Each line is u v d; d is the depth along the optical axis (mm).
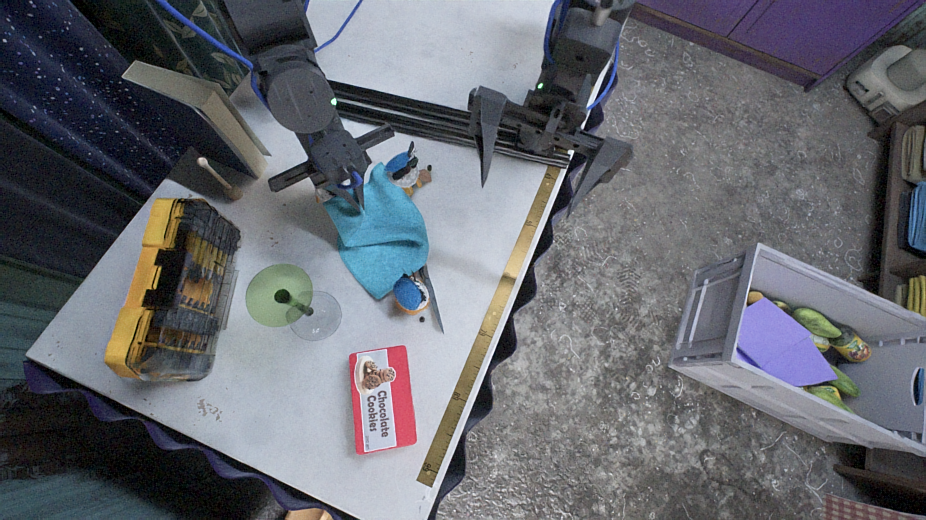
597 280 1507
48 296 979
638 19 1931
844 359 1452
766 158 1749
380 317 609
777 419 1402
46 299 978
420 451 556
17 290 907
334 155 428
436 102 739
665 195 1648
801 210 1681
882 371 1309
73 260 766
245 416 552
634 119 1755
